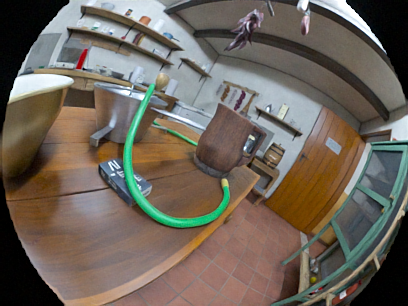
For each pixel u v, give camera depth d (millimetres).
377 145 347
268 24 849
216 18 1126
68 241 51
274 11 580
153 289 413
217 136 305
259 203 1989
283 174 1963
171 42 1385
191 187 259
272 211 1916
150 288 410
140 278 72
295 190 1718
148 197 180
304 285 390
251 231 1284
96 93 181
